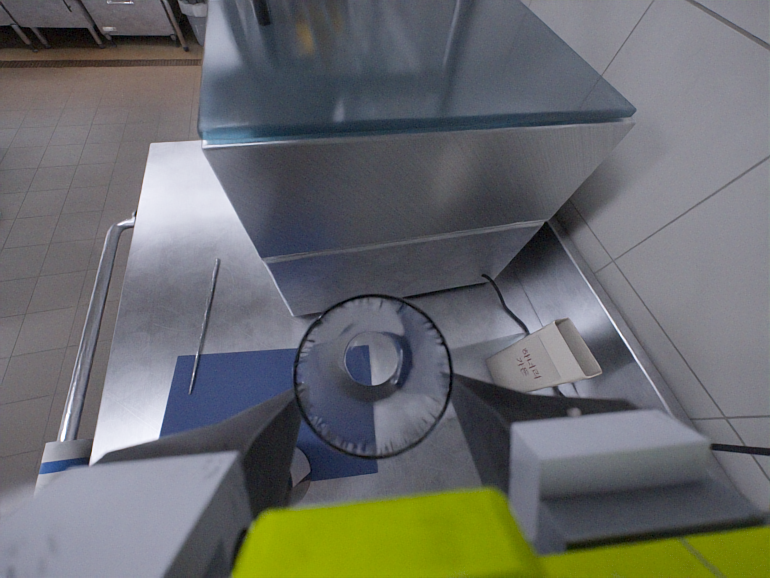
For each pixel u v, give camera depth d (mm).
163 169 557
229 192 205
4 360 1123
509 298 498
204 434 75
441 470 365
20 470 970
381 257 335
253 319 433
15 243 1362
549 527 54
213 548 51
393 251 330
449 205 280
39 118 1775
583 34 351
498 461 75
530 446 58
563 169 273
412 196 255
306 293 370
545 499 57
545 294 460
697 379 298
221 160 182
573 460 55
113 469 59
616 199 347
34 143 1673
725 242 260
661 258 311
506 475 71
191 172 561
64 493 54
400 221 283
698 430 305
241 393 381
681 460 57
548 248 437
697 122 264
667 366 324
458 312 475
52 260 1341
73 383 378
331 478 347
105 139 1748
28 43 2047
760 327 247
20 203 1470
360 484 349
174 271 457
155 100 1972
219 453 66
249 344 415
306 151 191
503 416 72
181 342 406
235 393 380
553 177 280
